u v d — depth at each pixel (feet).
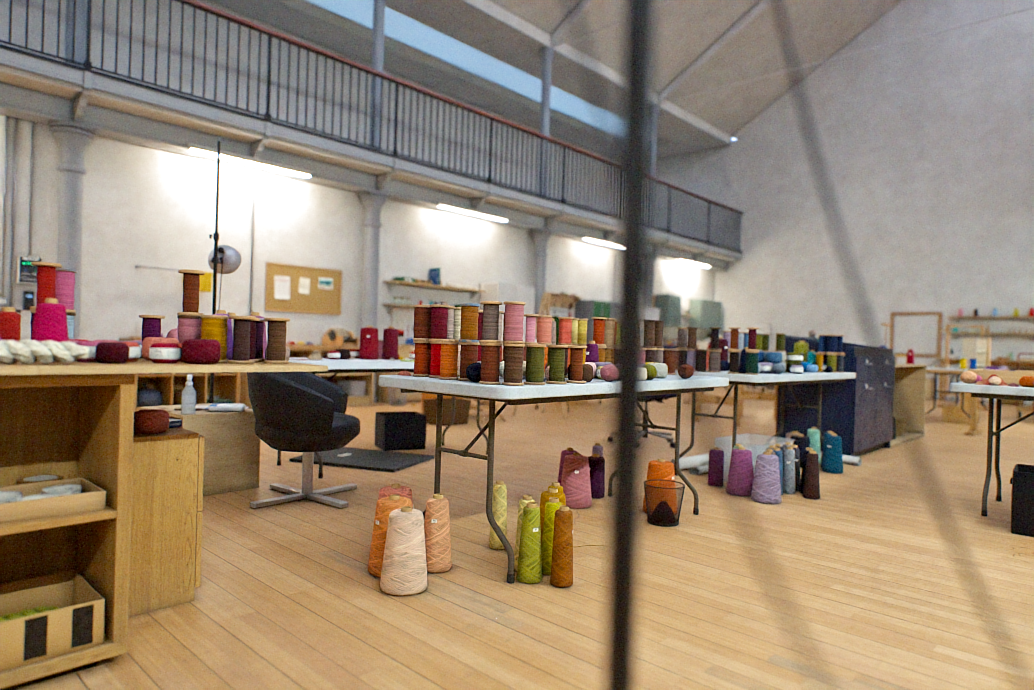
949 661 6.306
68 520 5.469
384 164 28.999
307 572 8.159
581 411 29.244
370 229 30.290
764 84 51.105
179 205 25.129
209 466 11.925
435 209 33.859
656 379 10.306
